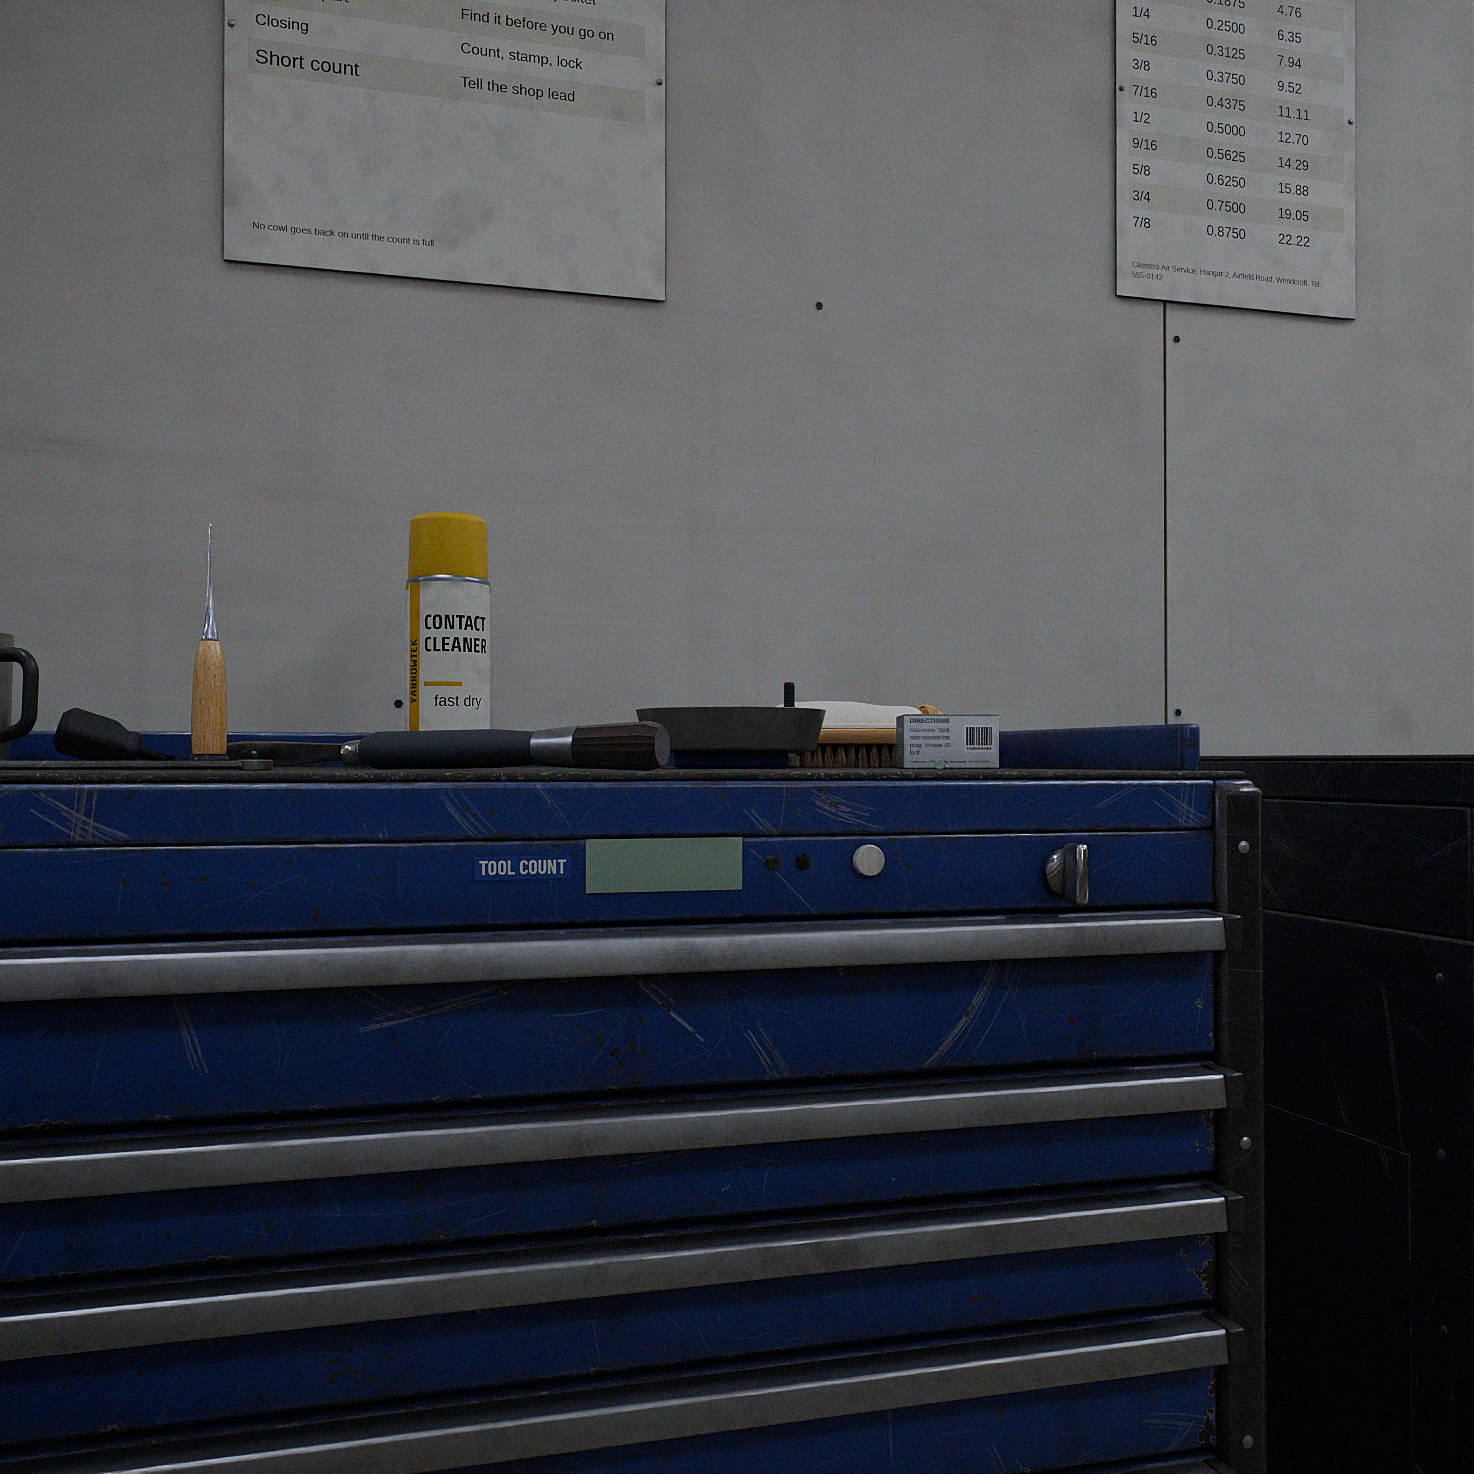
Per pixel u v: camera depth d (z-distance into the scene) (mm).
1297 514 1601
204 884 705
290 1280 699
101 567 1256
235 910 709
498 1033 742
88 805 691
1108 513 1534
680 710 1039
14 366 1239
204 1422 711
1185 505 1561
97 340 1257
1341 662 1614
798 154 1442
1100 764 1023
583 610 1374
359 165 1319
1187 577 1561
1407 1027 1044
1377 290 1635
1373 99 1638
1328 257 1613
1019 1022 825
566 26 1375
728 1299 774
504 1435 714
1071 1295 831
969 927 790
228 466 1286
